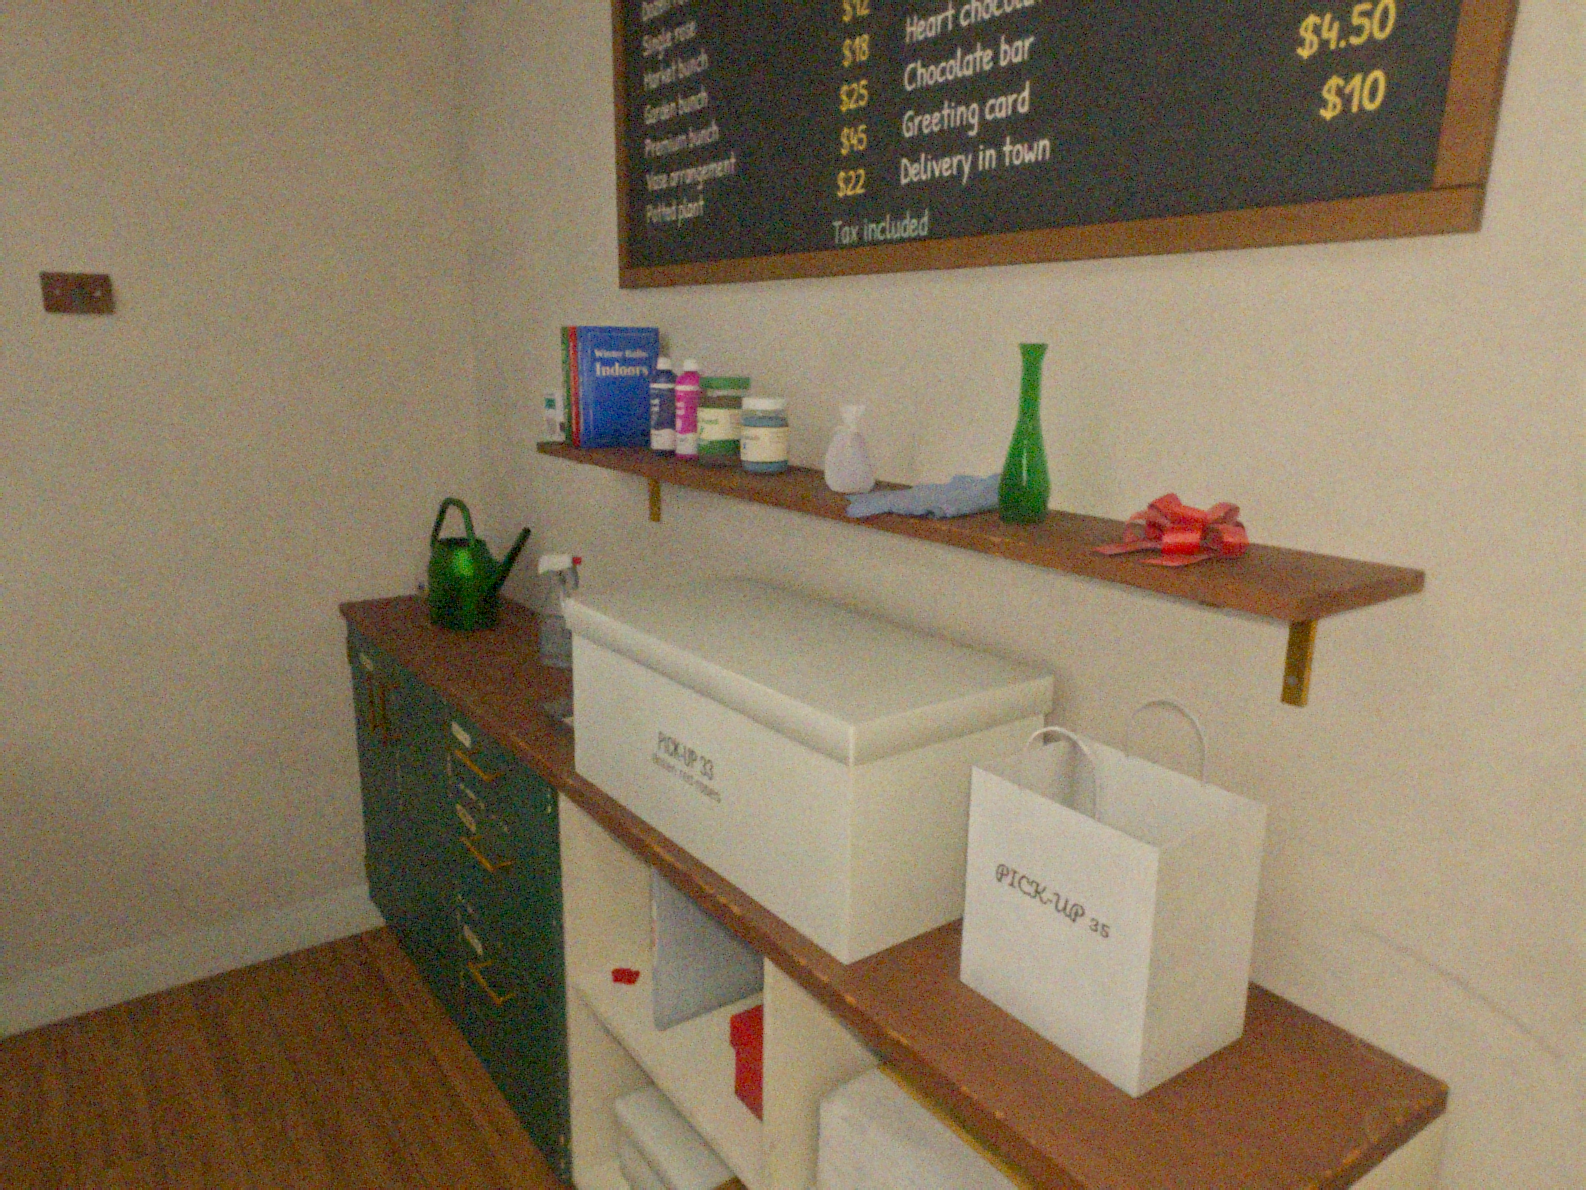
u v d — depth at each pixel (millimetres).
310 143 2503
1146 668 1227
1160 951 956
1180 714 1198
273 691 2689
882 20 1422
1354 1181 926
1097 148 1179
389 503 2759
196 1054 2443
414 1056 2437
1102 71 1163
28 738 2419
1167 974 972
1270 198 1031
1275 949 1142
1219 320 1102
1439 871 997
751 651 1365
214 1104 2288
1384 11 933
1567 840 911
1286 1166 904
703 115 1787
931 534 1191
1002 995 1102
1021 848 1054
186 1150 2162
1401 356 967
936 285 1420
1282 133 1015
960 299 1388
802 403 1688
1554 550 891
